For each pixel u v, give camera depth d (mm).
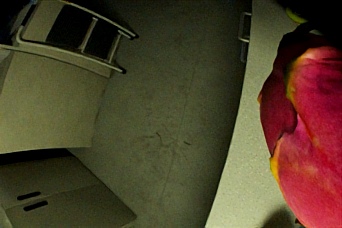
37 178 1068
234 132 251
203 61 868
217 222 310
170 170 1249
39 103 811
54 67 725
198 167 1164
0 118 630
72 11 436
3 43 412
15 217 787
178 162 1209
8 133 732
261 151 242
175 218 1343
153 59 989
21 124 783
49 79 759
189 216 1295
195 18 694
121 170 1404
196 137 1103
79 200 1185
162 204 1352
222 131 1019
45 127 957
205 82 933
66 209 1060
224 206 297
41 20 378
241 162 262
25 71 579
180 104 1062
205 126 1053
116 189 1474
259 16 119
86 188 1318
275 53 154
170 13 729
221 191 291
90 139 1393
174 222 1355
